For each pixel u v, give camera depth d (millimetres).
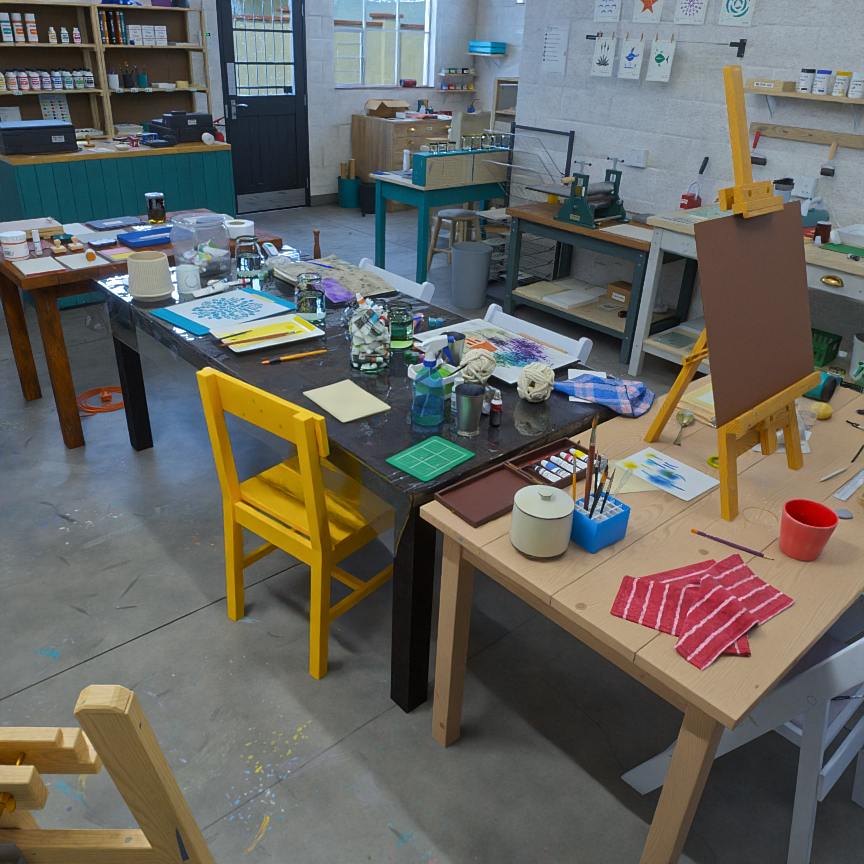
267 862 1660
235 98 6863
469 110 8662
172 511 2851
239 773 1859
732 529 1613
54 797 1774
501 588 2534
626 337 4279
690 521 1634
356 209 7823
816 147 3804
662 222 3757
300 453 1802
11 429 3362
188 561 2590
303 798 1806
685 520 1636
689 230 3660
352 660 2215
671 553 1528
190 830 661
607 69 4424
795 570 1493
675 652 1277
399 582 1870
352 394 2059
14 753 636
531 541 1461
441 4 7954
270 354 2304
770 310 1665
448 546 1673
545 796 1838
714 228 1491
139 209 4813
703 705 1193
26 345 3512
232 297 2754
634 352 4151
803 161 3872
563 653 2276
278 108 7183
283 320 2545
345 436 1859
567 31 4691
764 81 3732
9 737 627
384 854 1689
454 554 1664
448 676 1834
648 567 1484
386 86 7980
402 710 2058
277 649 2241
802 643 1308
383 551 2688
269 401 1845
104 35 5690
